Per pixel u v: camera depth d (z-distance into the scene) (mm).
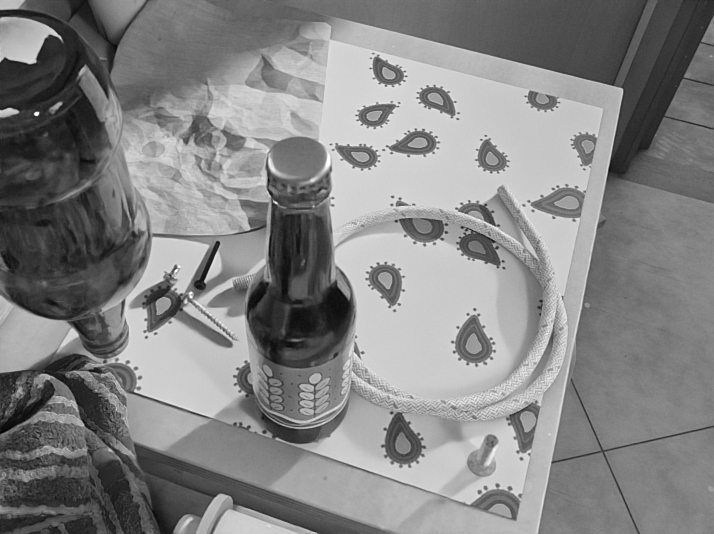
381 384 523
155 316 556
